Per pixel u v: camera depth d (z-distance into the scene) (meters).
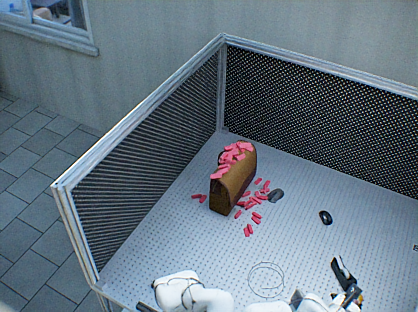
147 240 2.023
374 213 2.153
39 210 3.060
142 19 2.708
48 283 2.607
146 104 1.735
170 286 1.388
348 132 2.192
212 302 1.216
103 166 1.625
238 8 2.311
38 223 2.969
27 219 2.993
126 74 3.119
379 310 1.742
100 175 1.626
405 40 1.949
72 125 3.819
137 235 2.044
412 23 1.883
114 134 1.592
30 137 3.688
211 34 2.514
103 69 3.215
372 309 1.750
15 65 3.819
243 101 2.433
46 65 3.565
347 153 2.279
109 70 3.187
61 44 3.205
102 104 3.500
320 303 1.352
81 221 1.610
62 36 3.220
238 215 2.129
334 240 2.026
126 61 3.031
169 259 1.944
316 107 2.201
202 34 2.547
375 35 2.012
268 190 2.262
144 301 1.780
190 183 2.318
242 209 2.175
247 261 1.938
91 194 1.612
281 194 2.222
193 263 1.929
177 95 1.998
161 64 2.877
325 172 2.381
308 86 2.147
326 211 2.117
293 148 2.459
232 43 2.177
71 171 1.429
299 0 2.103
